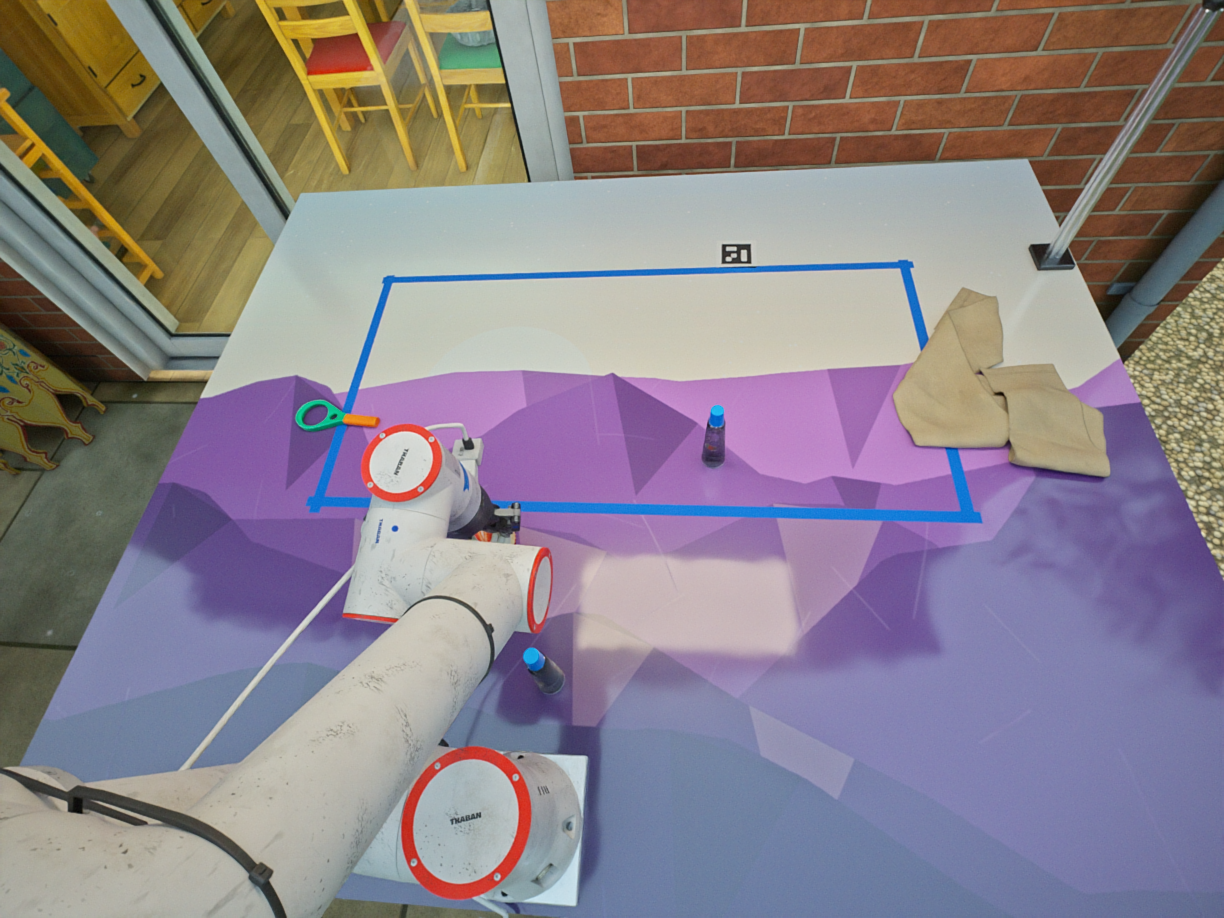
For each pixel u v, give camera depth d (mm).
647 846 721
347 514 991
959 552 866
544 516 956
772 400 1027
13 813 238
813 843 708
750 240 1229
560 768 744
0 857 213
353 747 314
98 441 2291
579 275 1223
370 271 1288
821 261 1181
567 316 1169
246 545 979
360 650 874
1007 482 913
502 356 1133
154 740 836
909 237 1192
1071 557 848
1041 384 972
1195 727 731
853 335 1082
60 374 2195
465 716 815
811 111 1333
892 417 989
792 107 1329
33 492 2197
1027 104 1286
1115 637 790
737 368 1068
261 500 1020
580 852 715
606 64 1285
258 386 1151
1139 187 1421
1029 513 886
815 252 1195
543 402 1070
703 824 727
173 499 1037
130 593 954
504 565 557
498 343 1150
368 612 562
